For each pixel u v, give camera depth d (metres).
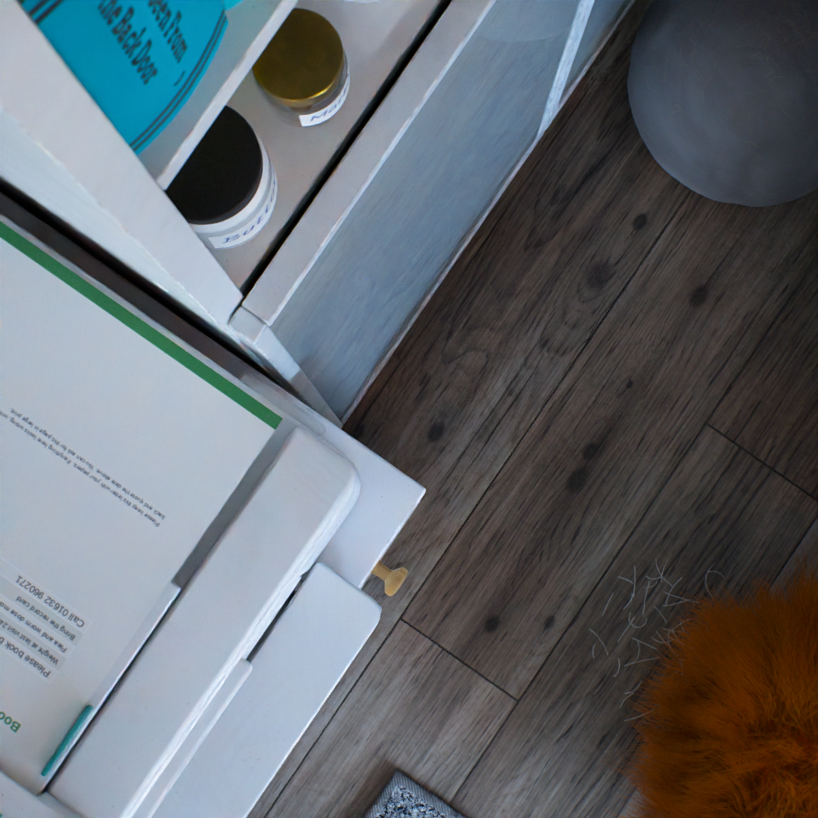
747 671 1.605
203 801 1.086
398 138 0.919
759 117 1.757
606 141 1.982
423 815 1.921
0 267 0.981
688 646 1.732
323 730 1.948
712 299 1.971
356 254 1.081
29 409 0.976
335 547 1.135
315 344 1.183
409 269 1.475
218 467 0.974
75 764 0.972
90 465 0.973
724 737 1.613
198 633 0.976
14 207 1.149
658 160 1.871
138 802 0.982
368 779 1.936
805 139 1.773
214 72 0.628
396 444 1.960
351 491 0.995
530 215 1.977
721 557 1.952
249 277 0.919
